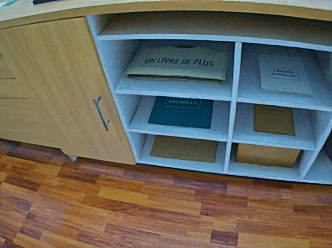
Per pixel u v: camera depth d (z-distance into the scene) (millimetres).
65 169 1434
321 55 868
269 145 950
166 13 796
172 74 884
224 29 679
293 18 697
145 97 1204
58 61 839
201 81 882
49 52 815
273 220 1079
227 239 1060
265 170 1130
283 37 624
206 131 1019
